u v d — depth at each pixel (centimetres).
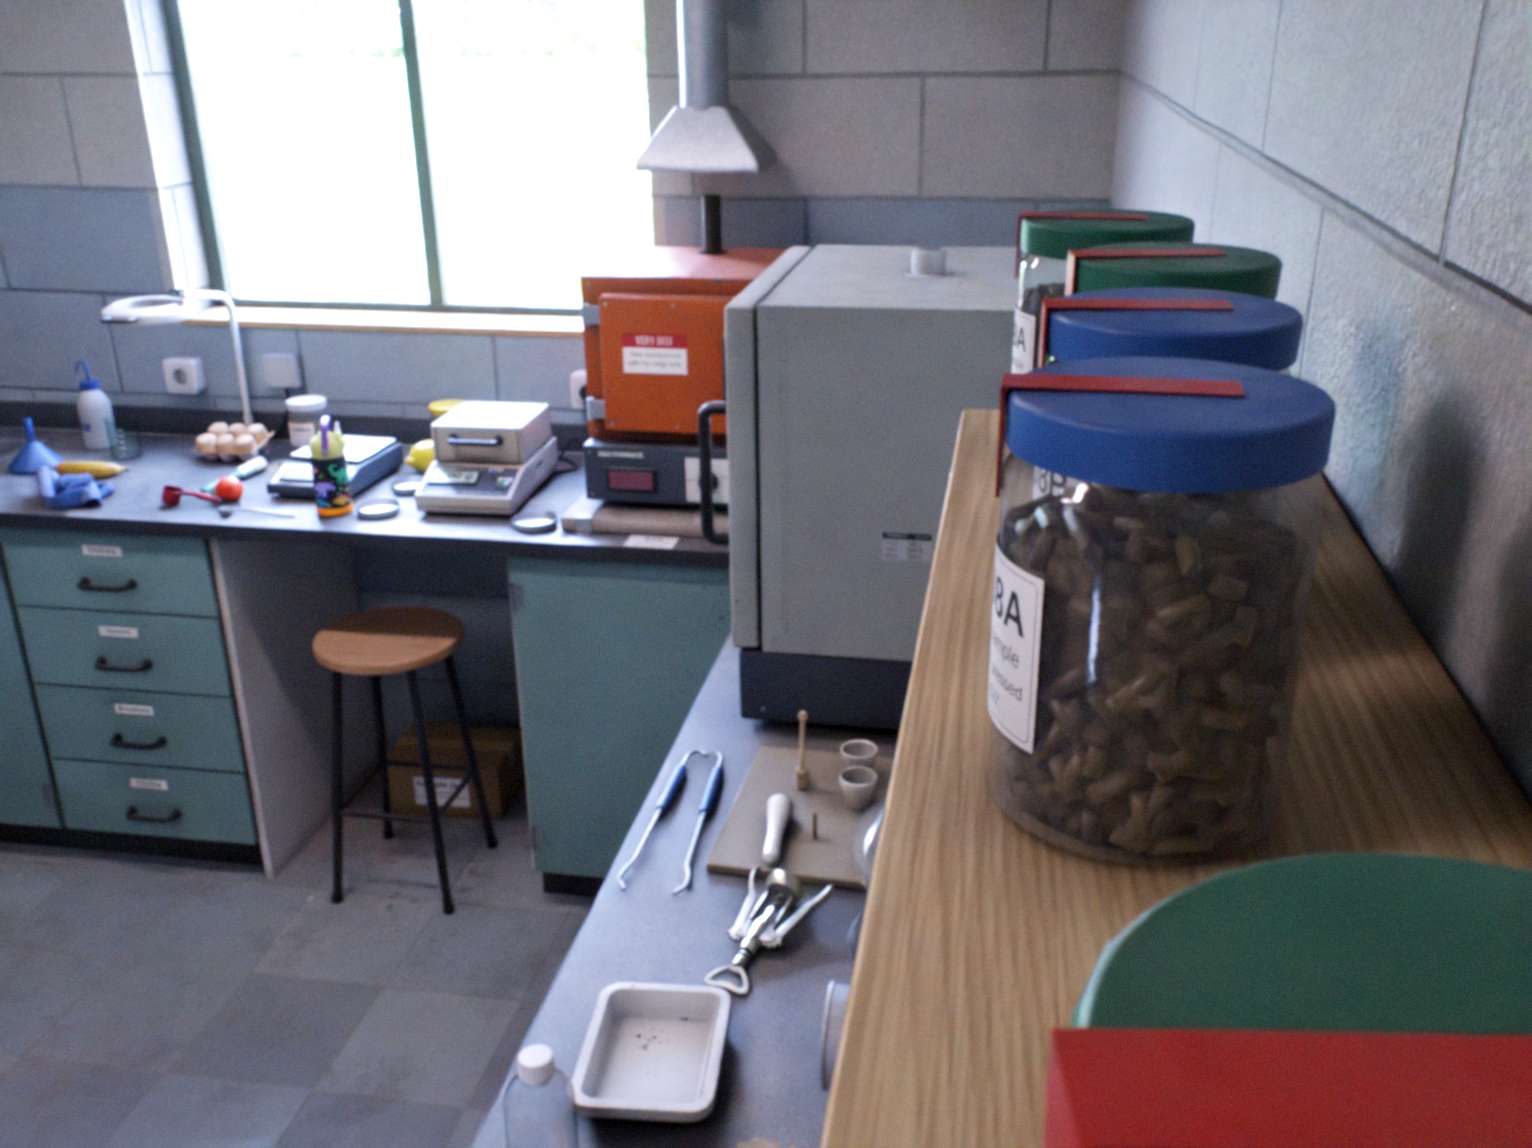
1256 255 61.1
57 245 338.5
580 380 321.8
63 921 310.1
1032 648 39.4
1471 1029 14.2
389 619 309.6
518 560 279.3
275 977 290.5
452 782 343.8
